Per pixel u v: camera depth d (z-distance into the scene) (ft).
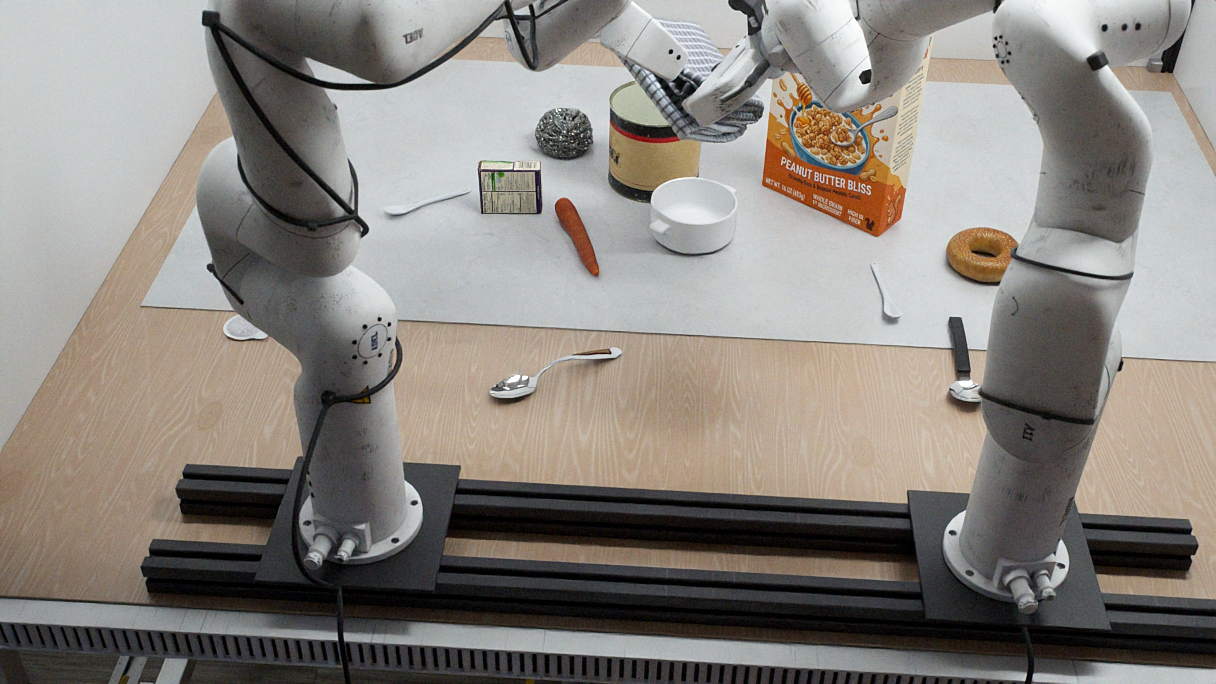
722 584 4.517
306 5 3.394
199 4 6.943
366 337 3.990
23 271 5.205
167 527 4.825
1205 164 6.889
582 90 7.354
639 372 5.542
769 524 4.734
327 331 3.939
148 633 4.517
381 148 6.841
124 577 4.642
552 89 7.355
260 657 4.549
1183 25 3.613
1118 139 3.468
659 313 5.838
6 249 5.065
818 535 4.788
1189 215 6.521
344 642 4.351
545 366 5.559
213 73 3.512
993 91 7.444
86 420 5.248
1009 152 6.944
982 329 5.799
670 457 5.158
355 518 4.442
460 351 5.622
